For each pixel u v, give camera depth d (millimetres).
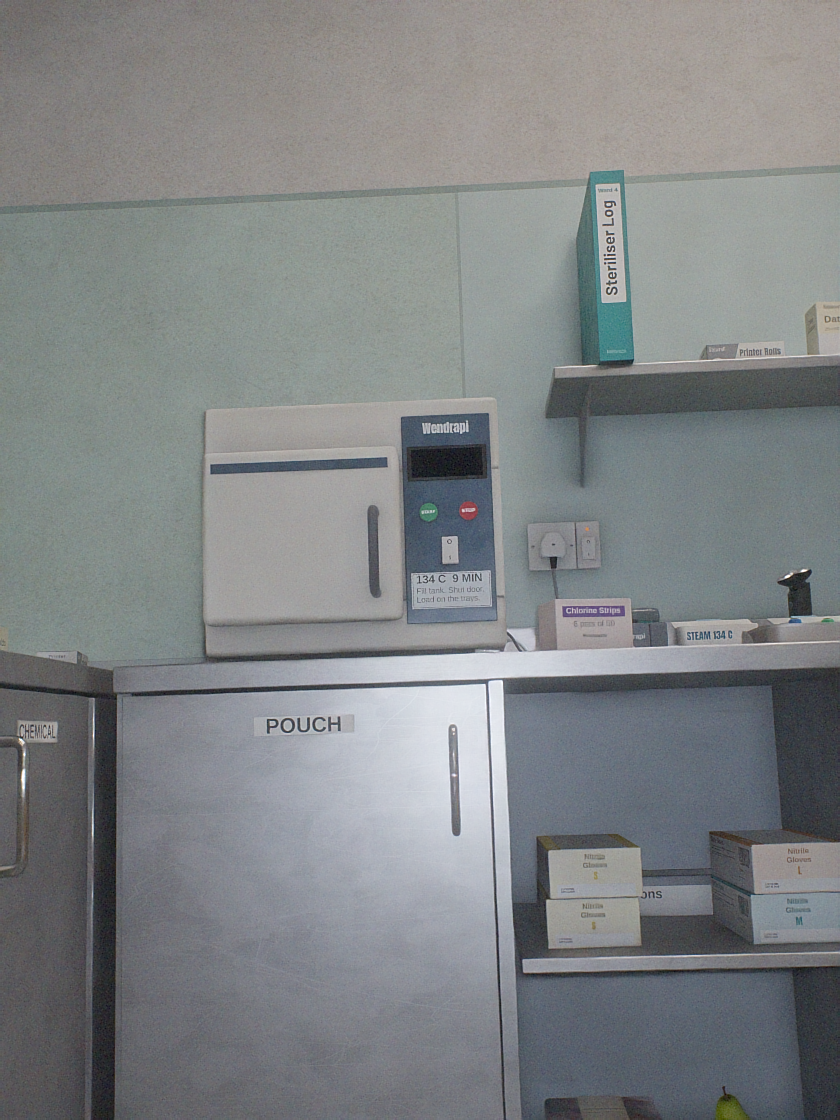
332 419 1785
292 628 1745
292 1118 1560
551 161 2352
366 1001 1576
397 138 2371
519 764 2198
